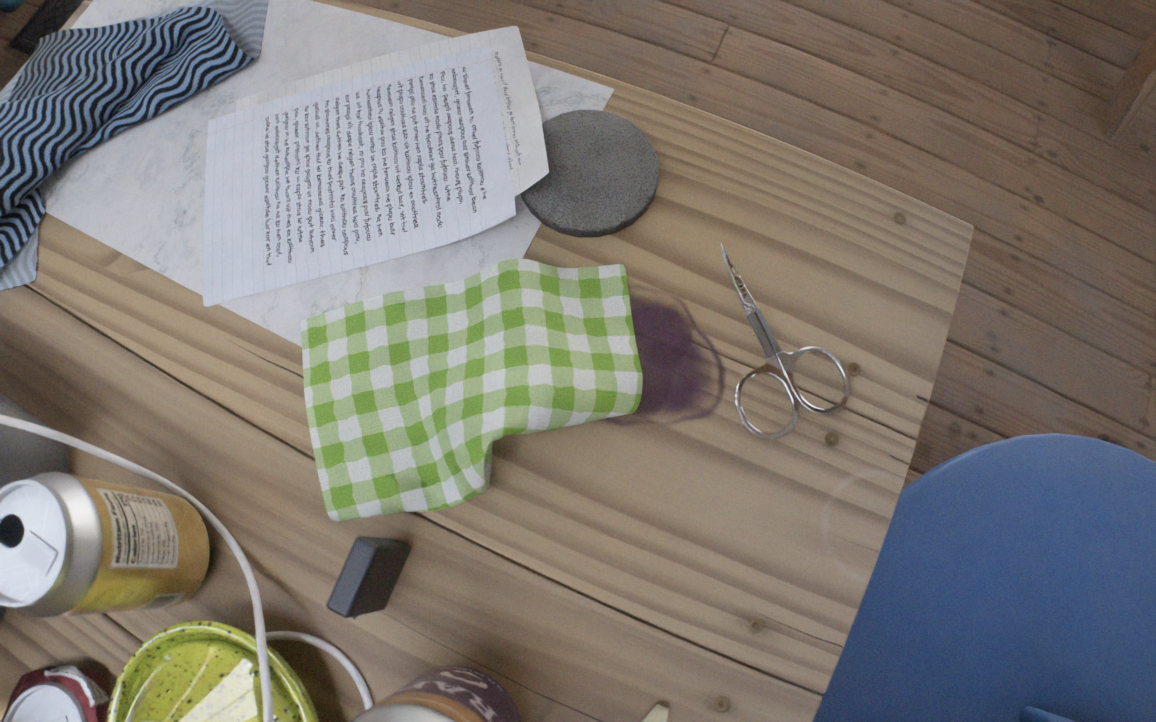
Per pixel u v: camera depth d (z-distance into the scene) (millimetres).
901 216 398
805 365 374
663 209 403
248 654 306
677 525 353
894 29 1544
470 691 278
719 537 350
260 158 422
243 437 372
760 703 325
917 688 504
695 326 381
